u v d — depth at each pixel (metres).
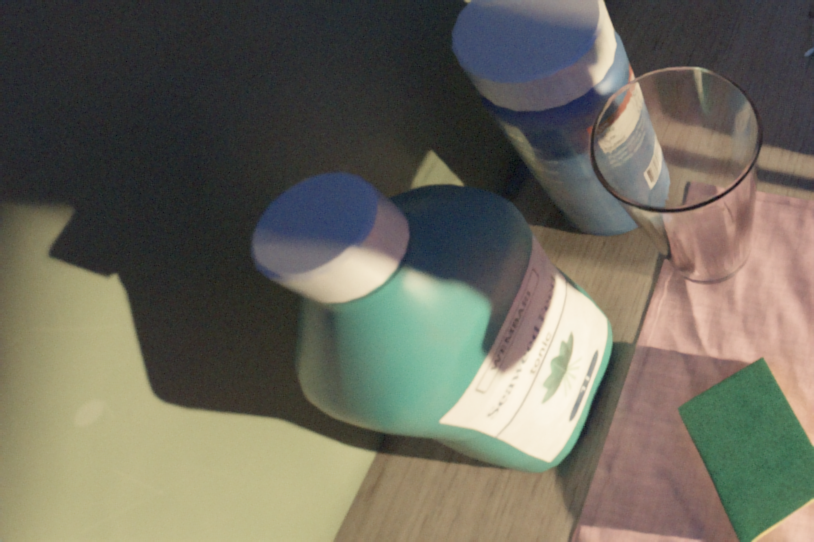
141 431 0.257
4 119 0.201
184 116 0.254
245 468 0.306
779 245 0.462
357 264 0.210
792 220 0.472
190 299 0.268
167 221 0.254
